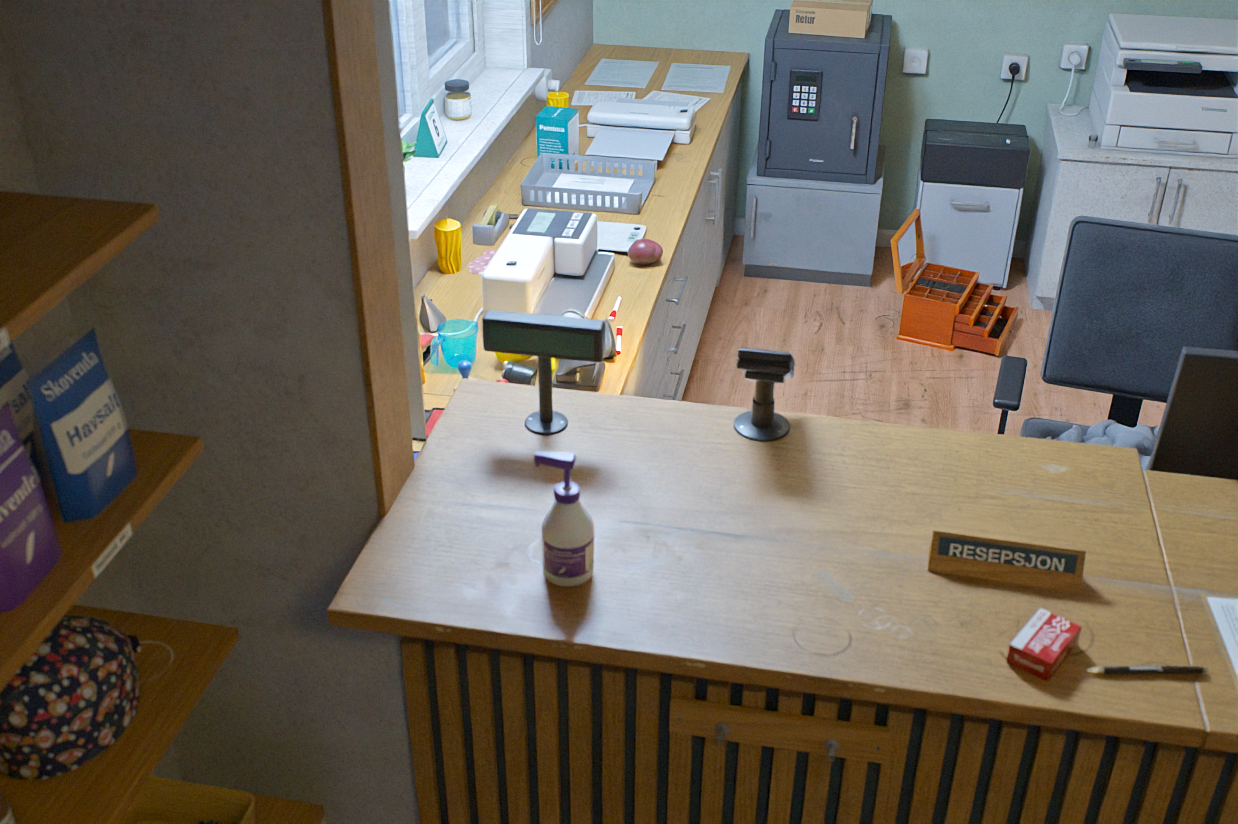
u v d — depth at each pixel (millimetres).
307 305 1776
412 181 3365
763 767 2035
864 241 4827
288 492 1955
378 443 1867
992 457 2056
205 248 1763
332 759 2244
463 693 2085
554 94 4205
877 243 5290
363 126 1683
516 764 2121
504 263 3100
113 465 1582
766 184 4791
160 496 1621
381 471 1892
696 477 2012
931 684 1631
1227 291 3041
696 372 4448
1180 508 1941
